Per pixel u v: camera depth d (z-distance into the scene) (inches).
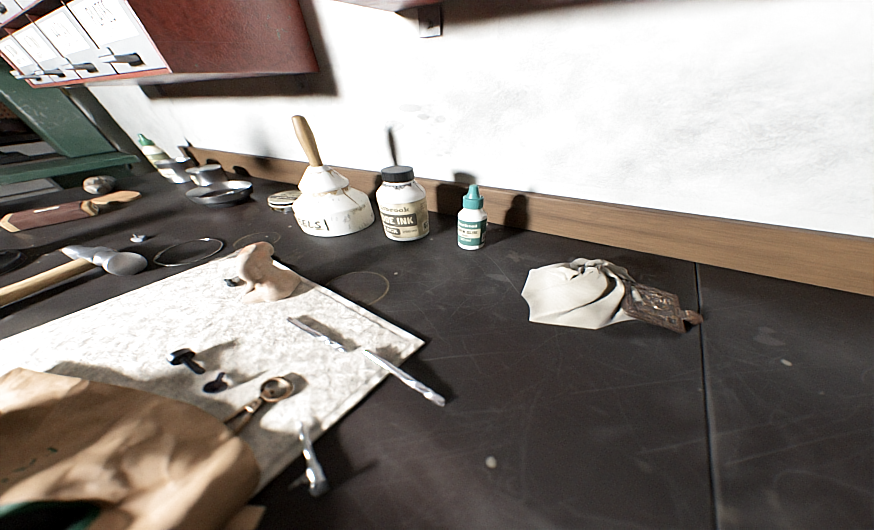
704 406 7.57
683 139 10.89
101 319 11.18
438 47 12.89
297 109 20.05
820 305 10.53
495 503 6.00
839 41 7.85
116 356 9.57
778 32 8.23
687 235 12.47
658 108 10.63
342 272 13.58
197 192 22.18
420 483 6.35
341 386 8.30
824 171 9.65
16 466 6.75
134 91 30.24
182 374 8.86
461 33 12.09
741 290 11.40
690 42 9.16
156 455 6.27
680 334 9.63
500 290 11.98
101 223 19.90
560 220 15.02
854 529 5.46
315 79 17.50
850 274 10.62
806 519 5.61
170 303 11.86
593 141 12.42
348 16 13.92
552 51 11.02
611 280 10.66
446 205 18.32
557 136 12.99
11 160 32.10
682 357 8.86
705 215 12.06
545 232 16.00
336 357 9.19
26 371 8.68
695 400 7.70
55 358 9.60
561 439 7.00
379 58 14.60
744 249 11.76
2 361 9.58
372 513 5.94
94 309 11.71
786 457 6.50
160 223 19.50
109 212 21.70
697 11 8.68
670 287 11.72
